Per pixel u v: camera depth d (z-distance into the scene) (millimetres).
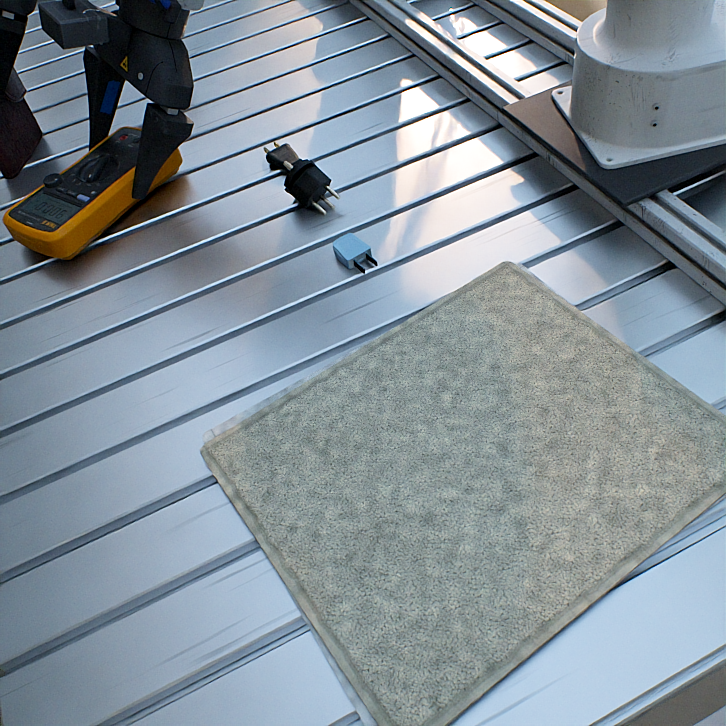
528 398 499
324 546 448
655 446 461
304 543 451
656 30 551
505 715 379
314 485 478
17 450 543
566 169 655
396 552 439
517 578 418
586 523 434
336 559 442
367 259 627
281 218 682
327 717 391
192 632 432
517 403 498
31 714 414
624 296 558
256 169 741
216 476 493
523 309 554
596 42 593
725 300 534
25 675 429
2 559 483
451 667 391
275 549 452
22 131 807
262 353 572
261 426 516
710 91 568
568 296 566
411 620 411
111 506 498
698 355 512
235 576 452
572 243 611
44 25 613
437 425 495
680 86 561
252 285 626
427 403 509
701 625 395
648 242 589
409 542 442
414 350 542
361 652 403
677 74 553
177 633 433
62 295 653
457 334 547
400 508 458
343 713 391
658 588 411
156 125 649
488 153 703
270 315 602
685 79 557
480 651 395
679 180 586
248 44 928
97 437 540
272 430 512
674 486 442
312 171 677
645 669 384
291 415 518
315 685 402
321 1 982
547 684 386
